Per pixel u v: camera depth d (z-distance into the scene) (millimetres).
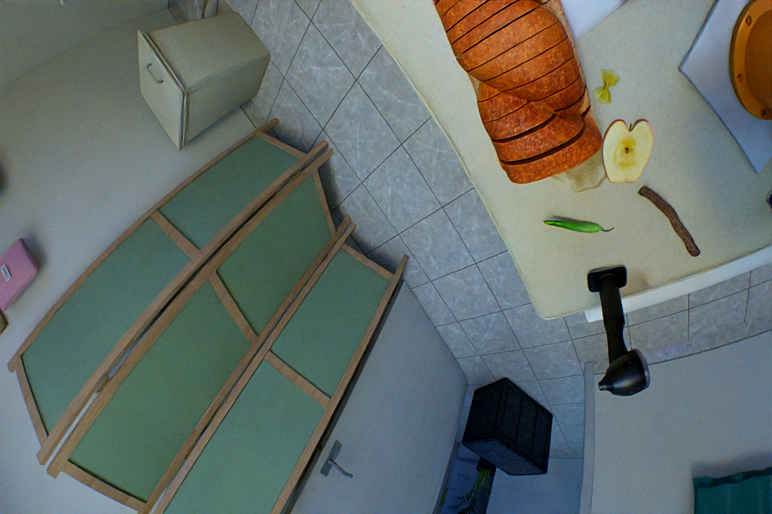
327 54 1067
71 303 618
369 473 1201
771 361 388
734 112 129
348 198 1533
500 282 1318
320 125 1324
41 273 617
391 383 1431
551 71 165
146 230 855
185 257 831
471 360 1834
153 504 648
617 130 238
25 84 588
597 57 215
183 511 683
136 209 946
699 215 214
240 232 953
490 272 1317
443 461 1598
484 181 388
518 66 172
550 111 191
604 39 200
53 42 648
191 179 1040
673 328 851
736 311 589
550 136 189
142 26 1062
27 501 368
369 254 1728
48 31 588
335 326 1239
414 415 1501
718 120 151
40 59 628
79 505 511
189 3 1189
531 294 463
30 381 437
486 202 413
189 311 800
